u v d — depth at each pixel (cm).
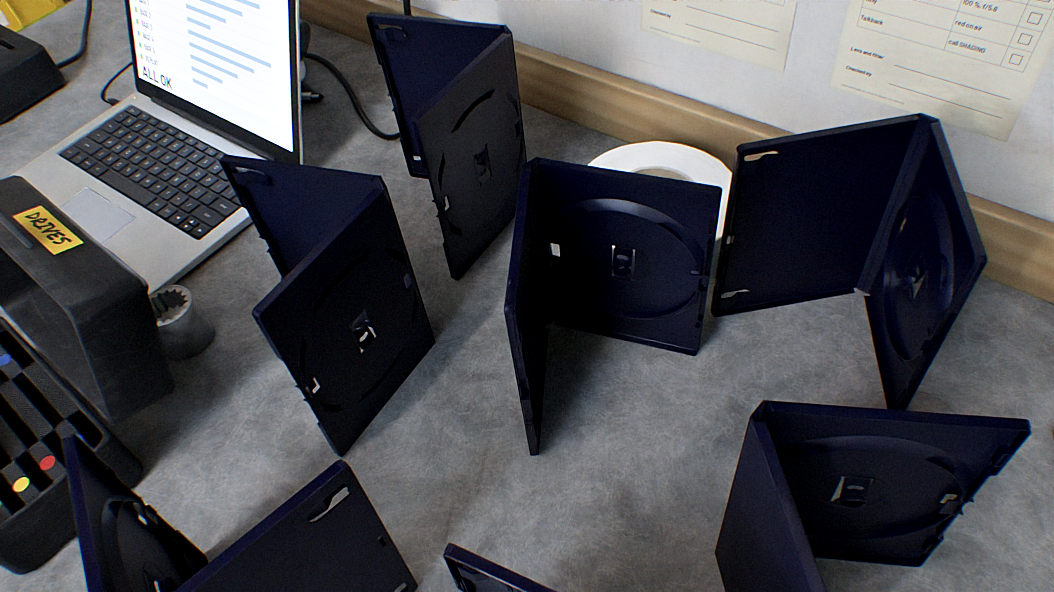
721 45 71.2
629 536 57.0
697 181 72.1
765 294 68.0
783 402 41.2
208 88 88.3
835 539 53.3
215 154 88.1
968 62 58.7
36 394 68.7
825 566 54.3
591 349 67.8
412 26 69.7
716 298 66.5
